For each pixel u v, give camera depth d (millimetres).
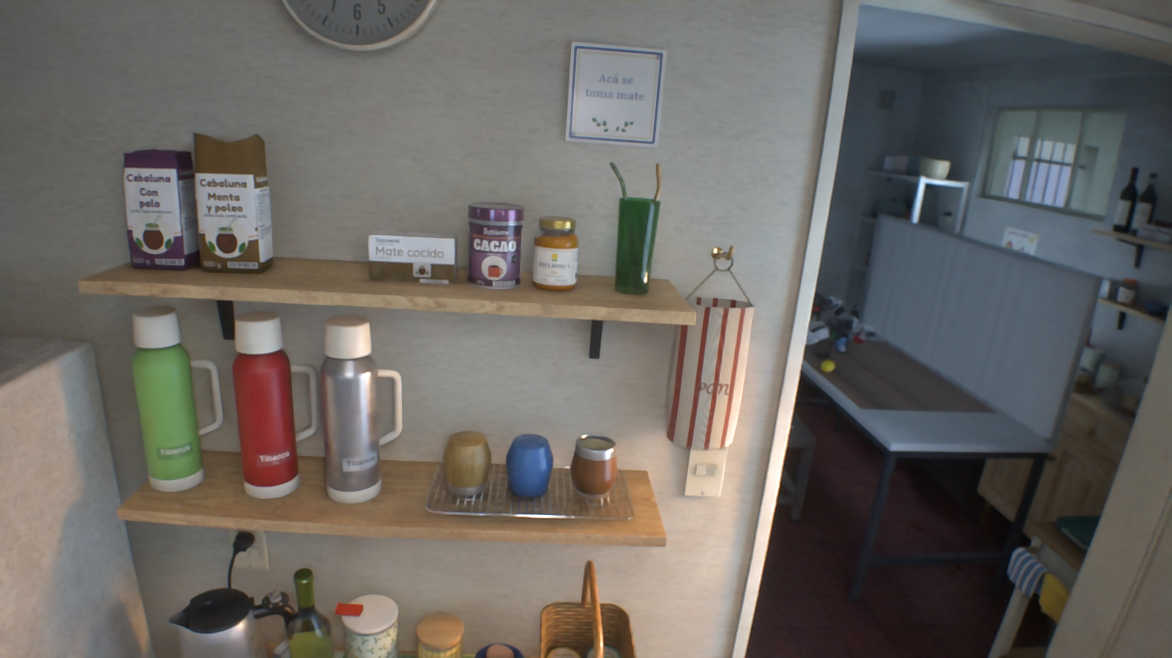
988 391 3013
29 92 992
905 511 3498
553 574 1322
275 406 1029
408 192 1078
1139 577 1405
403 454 1225
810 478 3799
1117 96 2928
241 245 952
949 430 2659
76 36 971
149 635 1237
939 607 2731
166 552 1272
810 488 3685
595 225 1109
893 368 3398
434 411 1201
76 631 1006
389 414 1199
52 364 953
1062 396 2517
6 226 1058
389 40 973
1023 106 3719
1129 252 2872
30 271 1085
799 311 1159
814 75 1048
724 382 1117
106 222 1067
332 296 904
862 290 5184
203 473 1103
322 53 1005
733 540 1316
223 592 1129
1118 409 2603
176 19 975
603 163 1078
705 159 1083
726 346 1097
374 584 1312
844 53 1027
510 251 973
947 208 4407
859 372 3296
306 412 1191
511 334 1162
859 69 4660
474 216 958
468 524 1044
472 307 918
